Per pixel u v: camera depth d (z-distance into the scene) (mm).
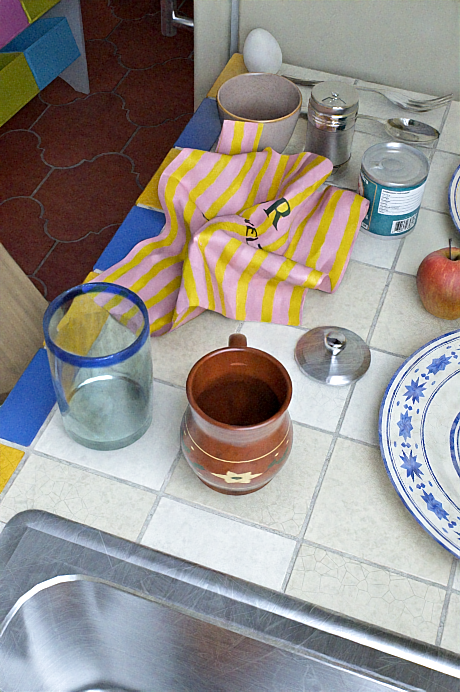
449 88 1111
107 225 2238
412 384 750
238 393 721
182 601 643
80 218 2250
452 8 1037
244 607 641
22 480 708
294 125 941
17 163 2385
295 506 699
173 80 2657
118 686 776
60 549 667
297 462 725
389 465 695
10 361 927
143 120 2524
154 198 933
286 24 1124
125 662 736
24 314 970
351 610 644
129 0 2951
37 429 740
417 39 1079
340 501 703
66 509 692
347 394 773
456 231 912
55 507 693
